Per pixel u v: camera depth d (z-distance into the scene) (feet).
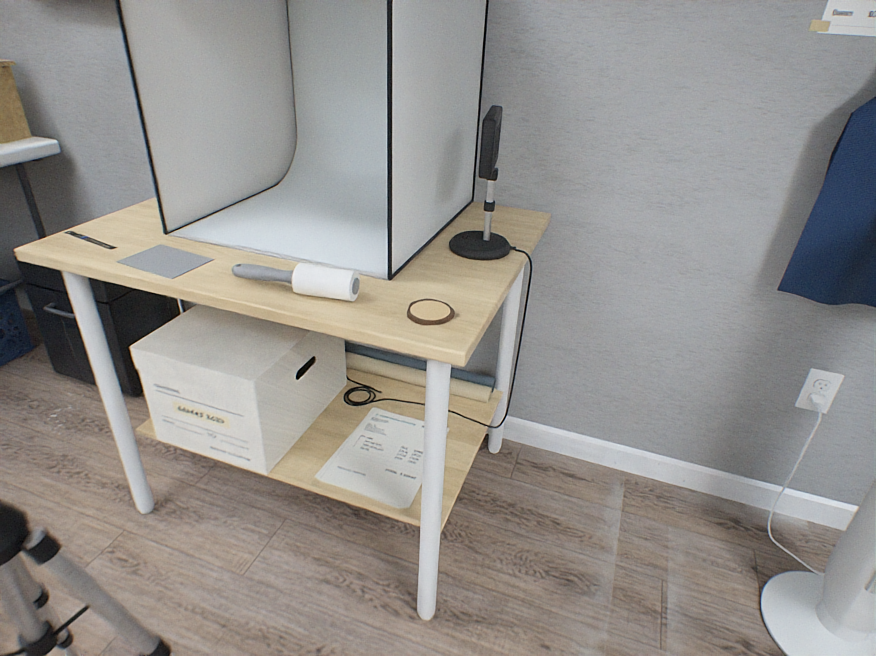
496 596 4.299
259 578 4.343
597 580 4.456
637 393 5.111
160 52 3.462
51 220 6.737
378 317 2.994
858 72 3.543
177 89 3.643
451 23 3.450
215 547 4.564
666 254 4.459
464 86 3.925
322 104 4.743
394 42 2.788
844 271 3.839
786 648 3.998
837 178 3.662
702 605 4.310
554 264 4.818
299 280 3.076
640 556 4.667
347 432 4.665
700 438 5.101
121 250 3.587
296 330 4.349
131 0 3.206
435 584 3.932
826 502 4.935
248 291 3.184
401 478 4.235
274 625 4.029
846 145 3.564
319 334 4.499
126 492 5.012
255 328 4.348
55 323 5.919
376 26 4.301
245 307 3.085
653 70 3.917
